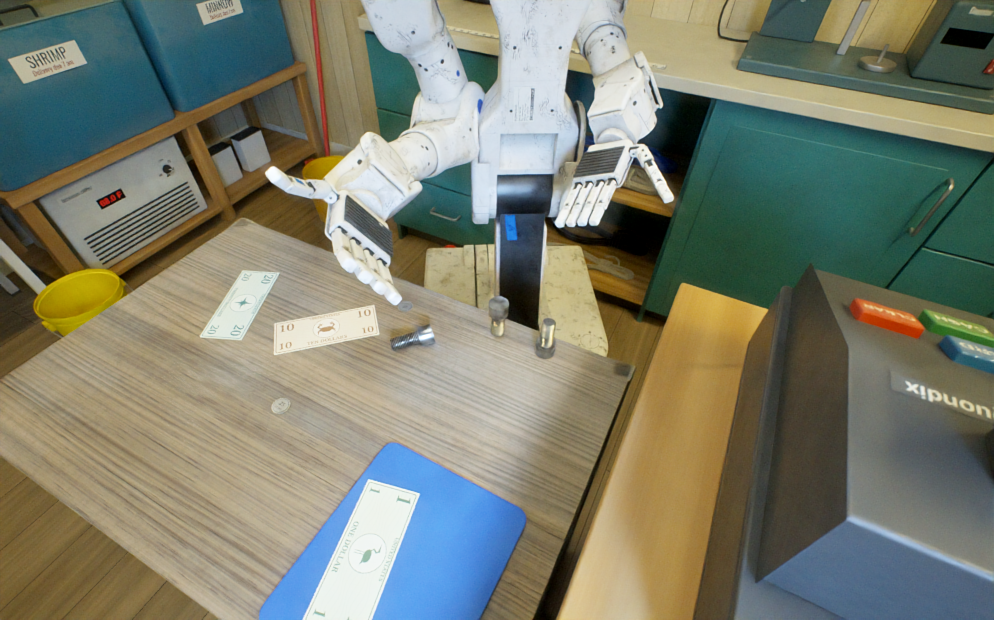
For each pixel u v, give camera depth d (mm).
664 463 482
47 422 641
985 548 232
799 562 285
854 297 420
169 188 2035
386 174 613
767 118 1217
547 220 2152
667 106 1722
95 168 1715
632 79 784
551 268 1513
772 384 427
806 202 1299
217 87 2028
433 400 672
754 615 304
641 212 2038
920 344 350
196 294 810
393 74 1644
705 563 409
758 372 477
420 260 2119
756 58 1245
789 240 1385
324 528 548
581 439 634
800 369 391
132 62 1721
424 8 728
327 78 2393
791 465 333
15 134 1506
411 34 767
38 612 1186
